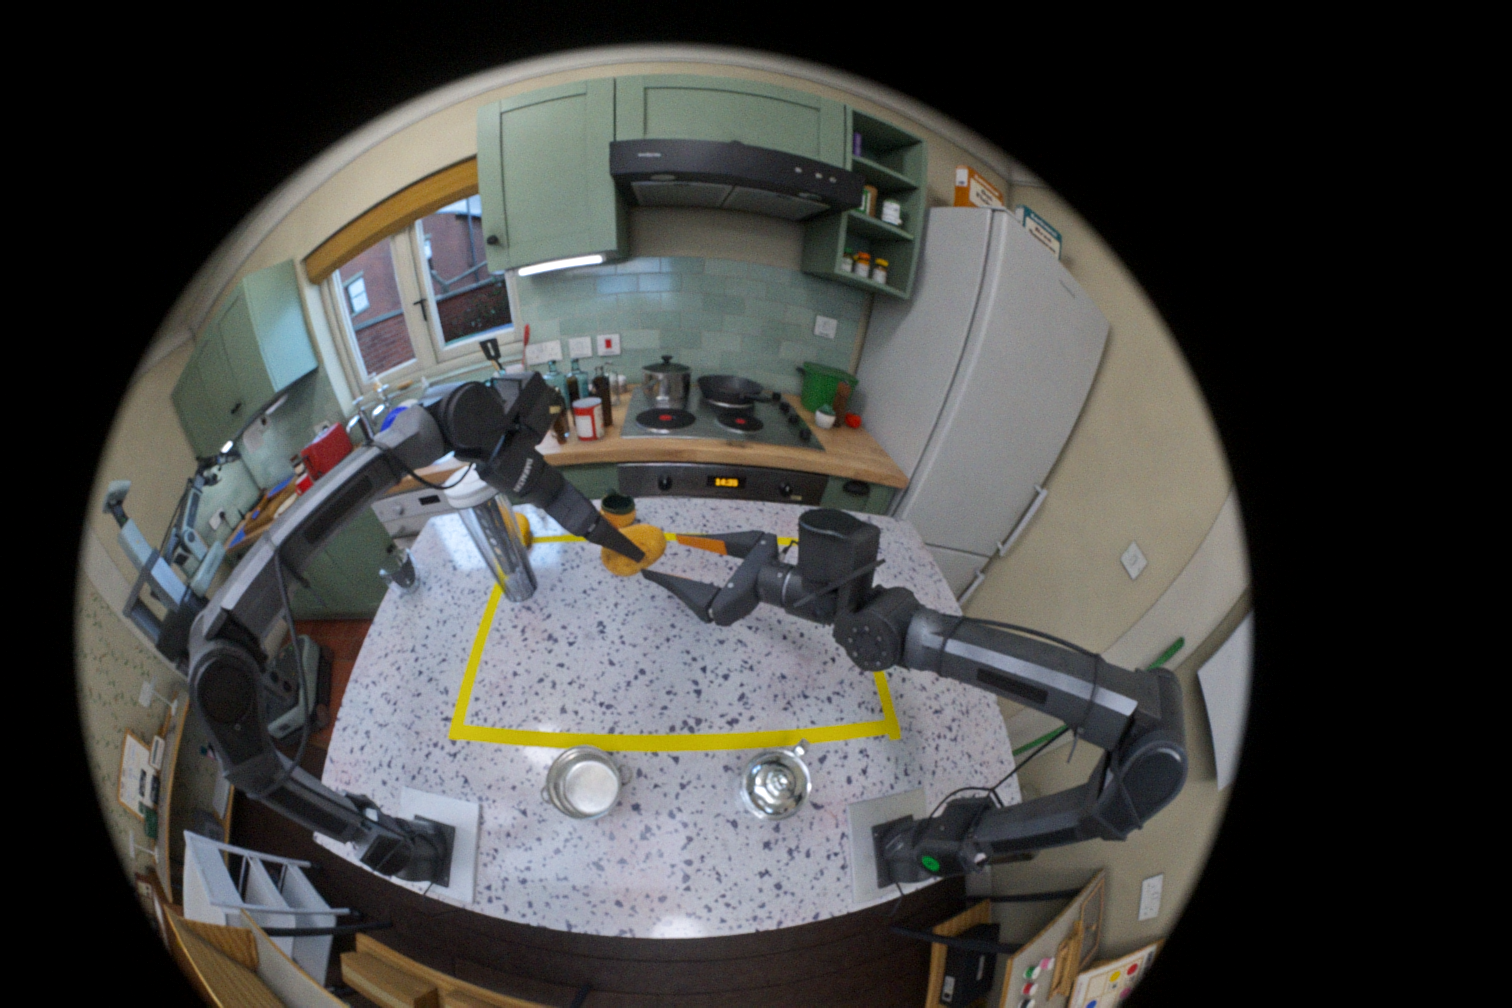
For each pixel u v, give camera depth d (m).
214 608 0.079
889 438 0.883
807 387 0.975
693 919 0.339
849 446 0.873
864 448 0.879
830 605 0.309
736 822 0.413
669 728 0.490
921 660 0.225
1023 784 0.723
